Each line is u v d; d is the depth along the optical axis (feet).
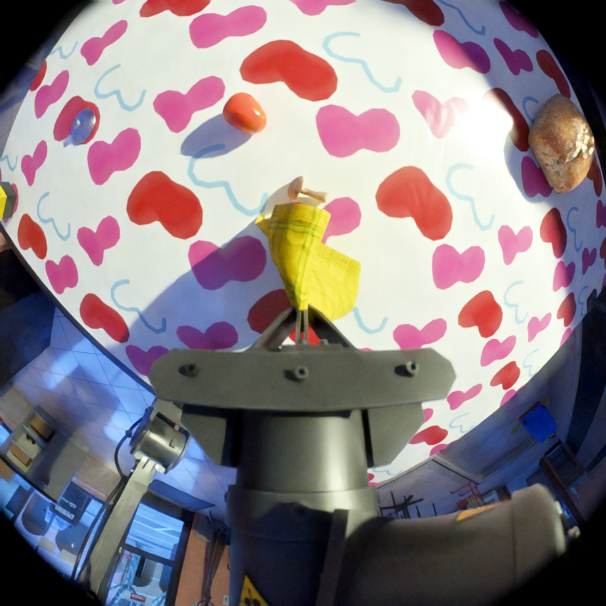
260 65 0.774
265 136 0.932
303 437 0.238
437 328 1.360
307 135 0.935
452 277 1.225
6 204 0.799
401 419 0.293
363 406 0.214
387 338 1.374
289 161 0.984
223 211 1.068
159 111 0.832
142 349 1.381
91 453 6.412
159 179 0.981
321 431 0.245
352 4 0.599
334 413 0.266
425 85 0.800
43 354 4.282
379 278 1.222
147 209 1.037
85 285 1.185
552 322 1.404
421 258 1.180
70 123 0.759
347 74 0.801
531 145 0.821
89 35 0.497
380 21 0.643
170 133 0.889
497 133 0.868
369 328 1.342
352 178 1.019
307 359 0.254
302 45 0.730
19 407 4.954
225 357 0.255
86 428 5.576
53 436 5.110
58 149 0.812
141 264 1.153
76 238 1.059
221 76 0.787
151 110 0.823
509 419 5.799
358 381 0.233
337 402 0.218
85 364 4.347
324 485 0.202
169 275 1.186
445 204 1.060
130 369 1.455
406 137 0.928
